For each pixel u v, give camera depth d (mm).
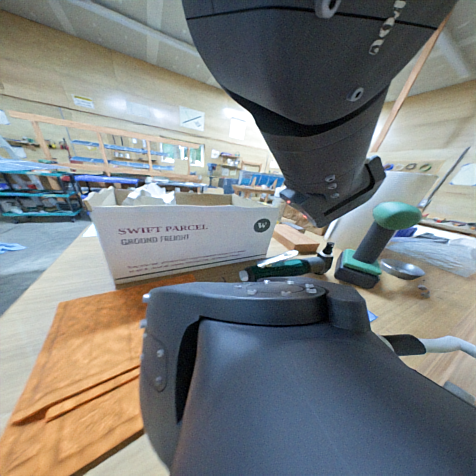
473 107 2942
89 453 112
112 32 2749
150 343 82
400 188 407
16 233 1944
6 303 1045
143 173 2875
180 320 70
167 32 2625
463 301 336
